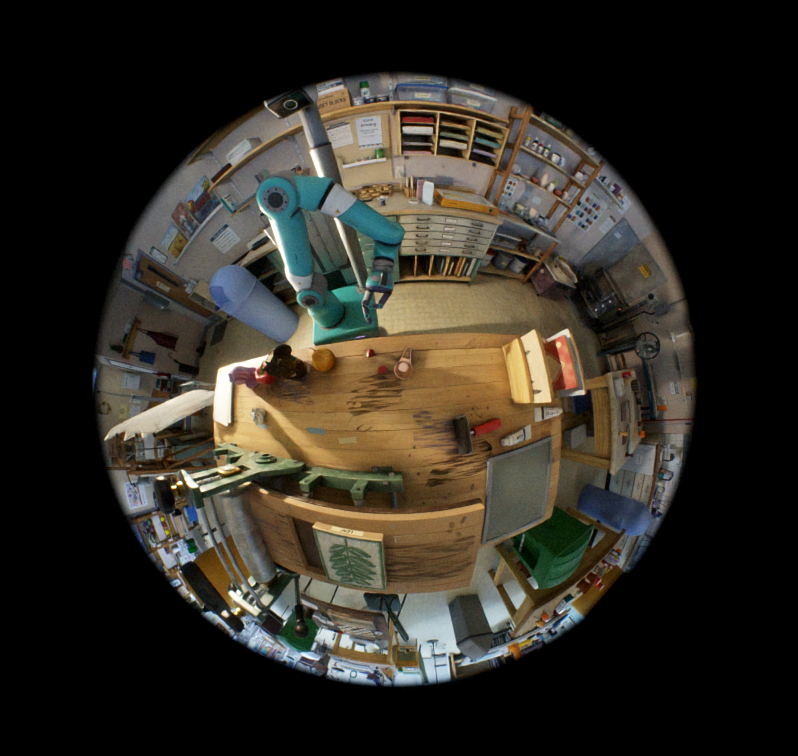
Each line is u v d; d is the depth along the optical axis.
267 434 0.398
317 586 0.792
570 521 0.393
